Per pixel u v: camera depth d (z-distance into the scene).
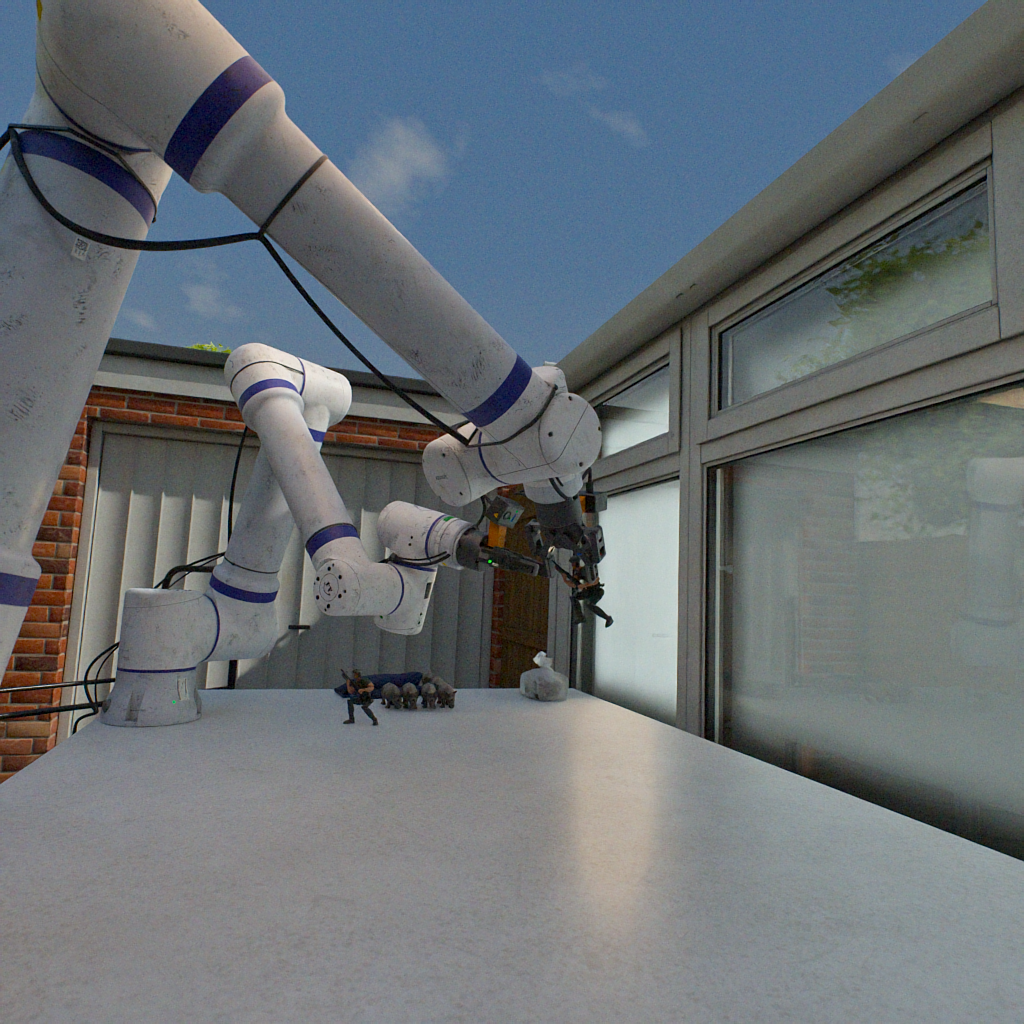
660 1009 0.511
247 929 0.602
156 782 1.020
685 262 1.867
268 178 0.626
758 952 0.600
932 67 1.144
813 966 0.581
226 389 3.436
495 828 0.885
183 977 0.526
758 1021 0.501
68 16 0.539
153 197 0.705
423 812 0.935
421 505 3.845
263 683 3.501
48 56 0.578
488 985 0.532
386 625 1.299
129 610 1.439
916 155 1.281
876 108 1.253
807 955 0.598
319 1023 0.478
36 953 0.550
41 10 0.550
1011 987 0.561
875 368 1.344
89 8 0.536
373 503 3.762
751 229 1.610
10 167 0.629
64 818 0.855
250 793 0.987
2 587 0.588
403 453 3.799
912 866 0.815
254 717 1.535
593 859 0.795
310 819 0.889
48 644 3.114
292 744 1.295
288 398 1.390
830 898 0.716
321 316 0.732
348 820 0.891
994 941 0.638
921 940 0.634
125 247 0.615
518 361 0.777
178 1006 0.490
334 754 1.233
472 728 1.515
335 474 3.713
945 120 1.186
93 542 3.316
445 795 1.016
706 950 0.600
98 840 0.789
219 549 3.491
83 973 0.526
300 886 0.692
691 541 1.950
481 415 0.780
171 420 3.364
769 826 0.938
